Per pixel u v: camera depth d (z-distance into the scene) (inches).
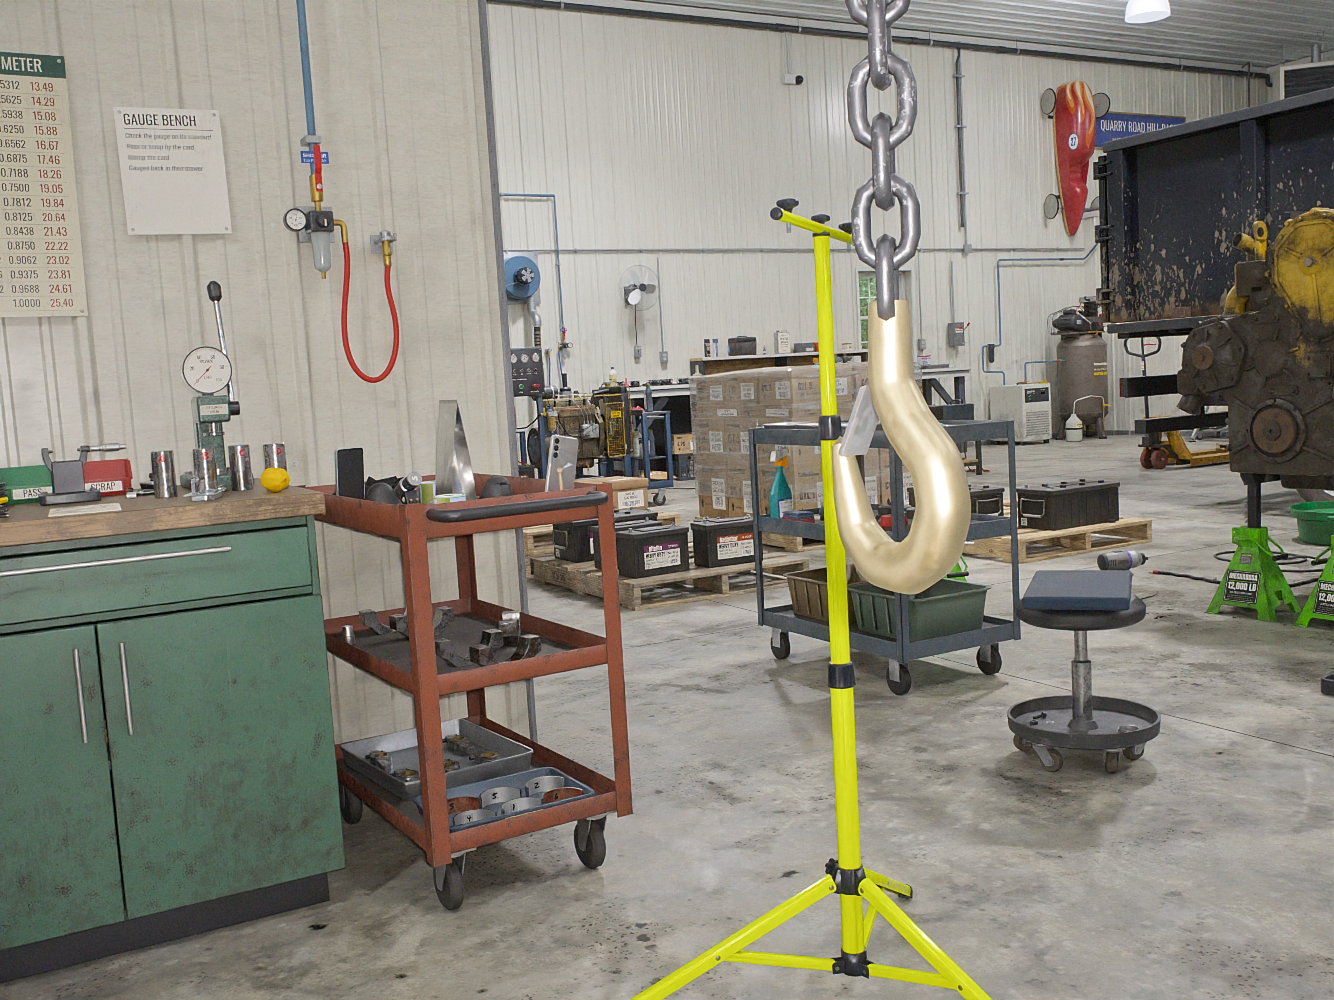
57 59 114.61
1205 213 315.38
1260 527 199.42
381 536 132.65
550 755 122.11
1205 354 196.74
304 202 126.91
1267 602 195.30
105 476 117.23
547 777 114.15
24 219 114.07
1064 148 627.05
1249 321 193.29
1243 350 193.74
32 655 92.56
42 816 93.52
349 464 115.90
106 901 96.05
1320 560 190.40
